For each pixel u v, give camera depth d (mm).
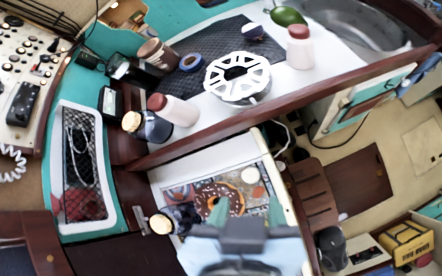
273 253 92
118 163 376
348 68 241
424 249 263
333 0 276
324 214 473
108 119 372
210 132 304
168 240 364
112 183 329
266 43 325
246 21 364
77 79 321
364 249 527
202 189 324
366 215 738
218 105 347
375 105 466
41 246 103
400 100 725
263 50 325
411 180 609
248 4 385
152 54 339
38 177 171
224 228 108
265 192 310
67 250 139
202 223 350
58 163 219
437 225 267
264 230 101
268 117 300
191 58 395
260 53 327
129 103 415
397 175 684
